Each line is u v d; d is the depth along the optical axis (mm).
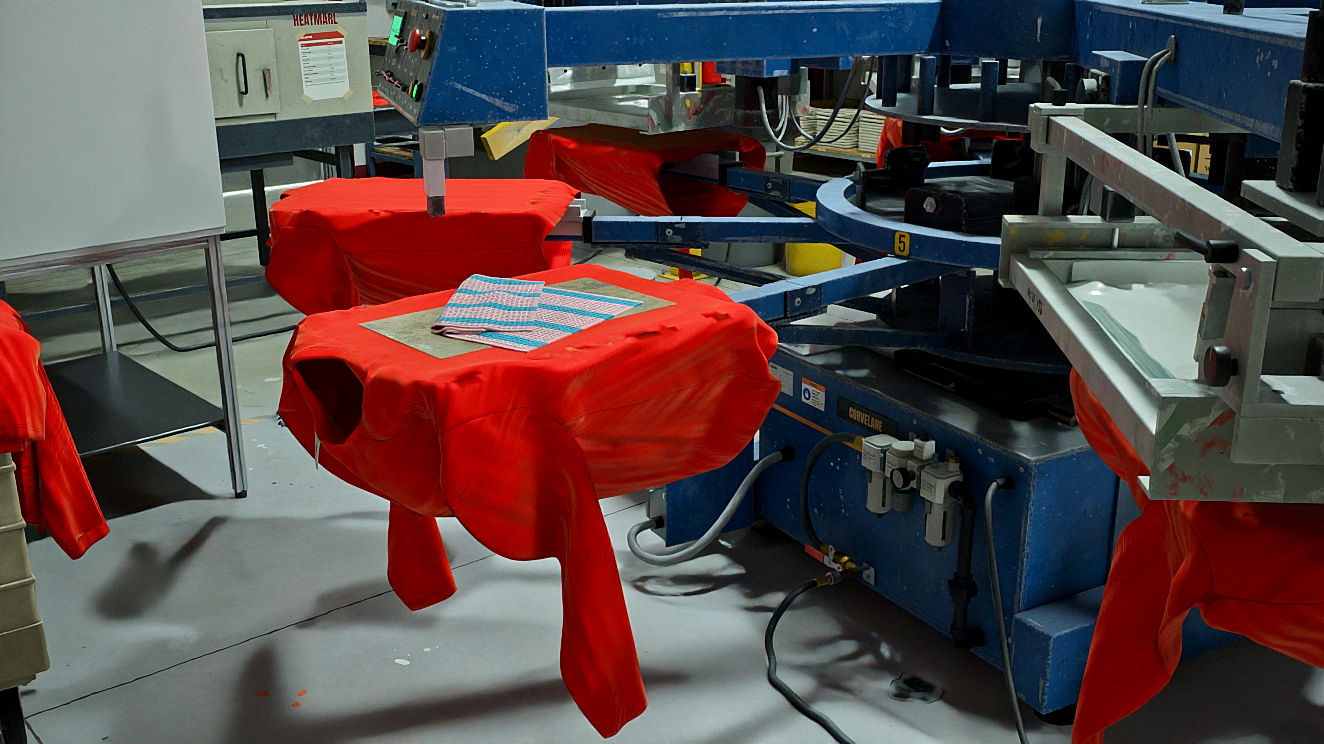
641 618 2965
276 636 2902
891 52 2634
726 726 2552
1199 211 1207
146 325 4838
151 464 3879
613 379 1875
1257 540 1283
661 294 2141
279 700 2654
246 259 6432
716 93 3577
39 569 3226
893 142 4348
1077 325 1548
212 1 5090
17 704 2451
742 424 2163
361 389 2088
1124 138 1995
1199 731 2521
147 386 3848
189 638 2896
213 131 3326
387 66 2664
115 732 2550
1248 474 1157
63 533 2538
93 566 3239
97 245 3195
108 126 3149
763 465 3092
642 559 3083
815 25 2568
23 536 2352
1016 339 2811
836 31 2585
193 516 3520
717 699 2644
